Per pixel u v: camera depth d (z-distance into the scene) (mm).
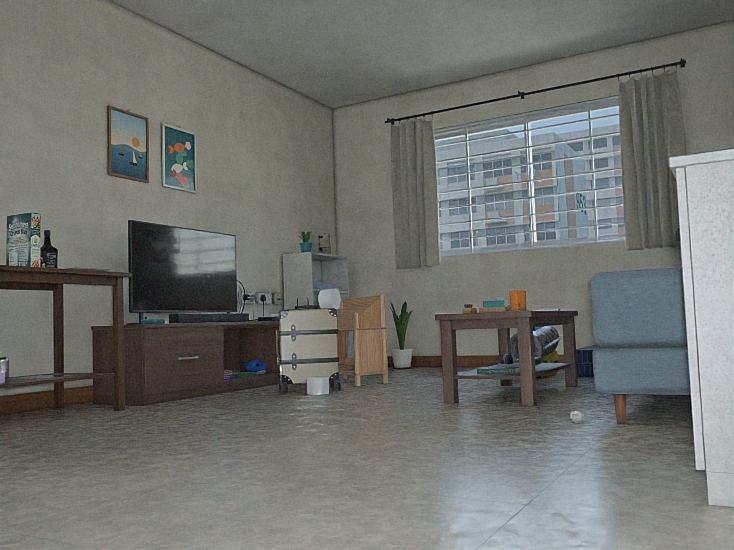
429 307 6213
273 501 1604
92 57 4291
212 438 2567
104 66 4369
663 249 5259
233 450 2297
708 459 1450
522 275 5798
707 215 1469
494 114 5980
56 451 2405
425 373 5428
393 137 6330
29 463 2196
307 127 6405
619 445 2138
